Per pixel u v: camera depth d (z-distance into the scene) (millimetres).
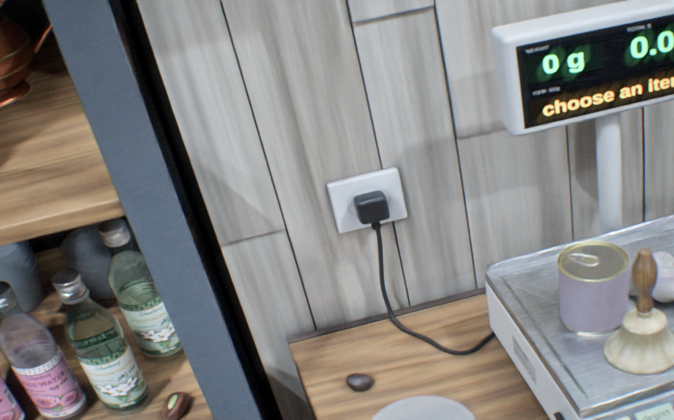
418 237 1331
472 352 1286
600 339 1108
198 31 1086
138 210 1007
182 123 1150
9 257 1649
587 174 1336
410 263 1355
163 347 1339
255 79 1139
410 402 1228
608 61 1090
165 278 1066
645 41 1083
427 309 1371
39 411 1276
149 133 958
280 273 1317
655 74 1113
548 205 1349
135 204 1002
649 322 1039
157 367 1350
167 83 1115
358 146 1224
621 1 1186
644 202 1390
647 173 1357
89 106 927
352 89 1175
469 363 1270
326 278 1337
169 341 1338
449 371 1264
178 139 1590
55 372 1228
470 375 1252
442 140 1247
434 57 1174
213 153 1183
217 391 1183
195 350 1136
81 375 1357
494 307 1249
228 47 1106
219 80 1128
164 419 1264
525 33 1051
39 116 1184
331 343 1342
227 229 1252
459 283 1397
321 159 1223
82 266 1574
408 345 1316
